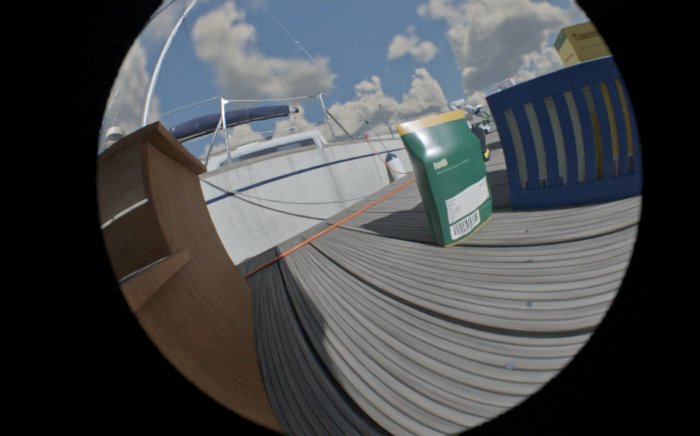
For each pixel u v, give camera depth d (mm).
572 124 68
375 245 299
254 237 637
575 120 65
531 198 155
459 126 207
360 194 1253
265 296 186
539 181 138
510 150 171
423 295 133
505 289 82
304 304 163
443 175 185
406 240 284
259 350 67
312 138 1438
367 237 351
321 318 133
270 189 743
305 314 141
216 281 103
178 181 99
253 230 638
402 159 1873
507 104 147
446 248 200
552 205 121
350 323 119
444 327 81
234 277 165
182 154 102
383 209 523
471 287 111
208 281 86
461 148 187
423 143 195
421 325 94
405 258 220
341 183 1114
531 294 56
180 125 862
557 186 111
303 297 181
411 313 113
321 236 460
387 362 62
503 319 55
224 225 523
